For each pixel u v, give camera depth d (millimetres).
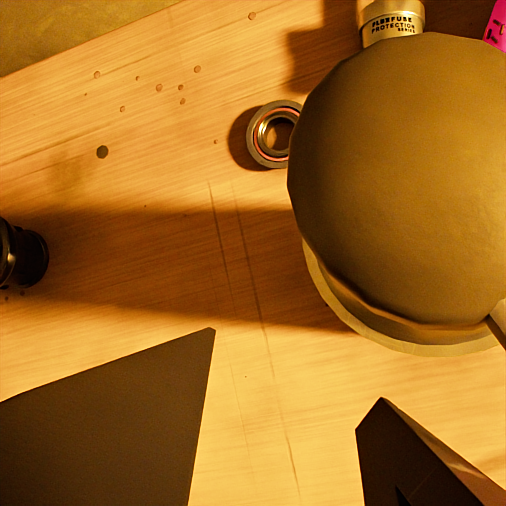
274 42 281
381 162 81
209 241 280
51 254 309
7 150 327
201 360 83
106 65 312
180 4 302
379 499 98
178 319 280
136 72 305
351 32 269
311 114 89
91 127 310
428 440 94
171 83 297
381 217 80
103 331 293
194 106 291
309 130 88
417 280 79
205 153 286
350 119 83
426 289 79
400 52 85
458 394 235
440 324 82
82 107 314
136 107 303
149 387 65
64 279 304
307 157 88
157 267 287
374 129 82
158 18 305
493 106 77
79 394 55
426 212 78
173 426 59
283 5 282
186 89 294
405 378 243
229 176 280
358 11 269
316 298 259
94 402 55
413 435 95
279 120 272
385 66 84
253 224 273
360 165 82
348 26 270
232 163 281
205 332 99
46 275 308
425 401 239
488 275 77
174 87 297
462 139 78
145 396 62
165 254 286
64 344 299
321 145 86
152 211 292
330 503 246
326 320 256
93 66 315
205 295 277
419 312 81
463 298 78
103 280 296
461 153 77
